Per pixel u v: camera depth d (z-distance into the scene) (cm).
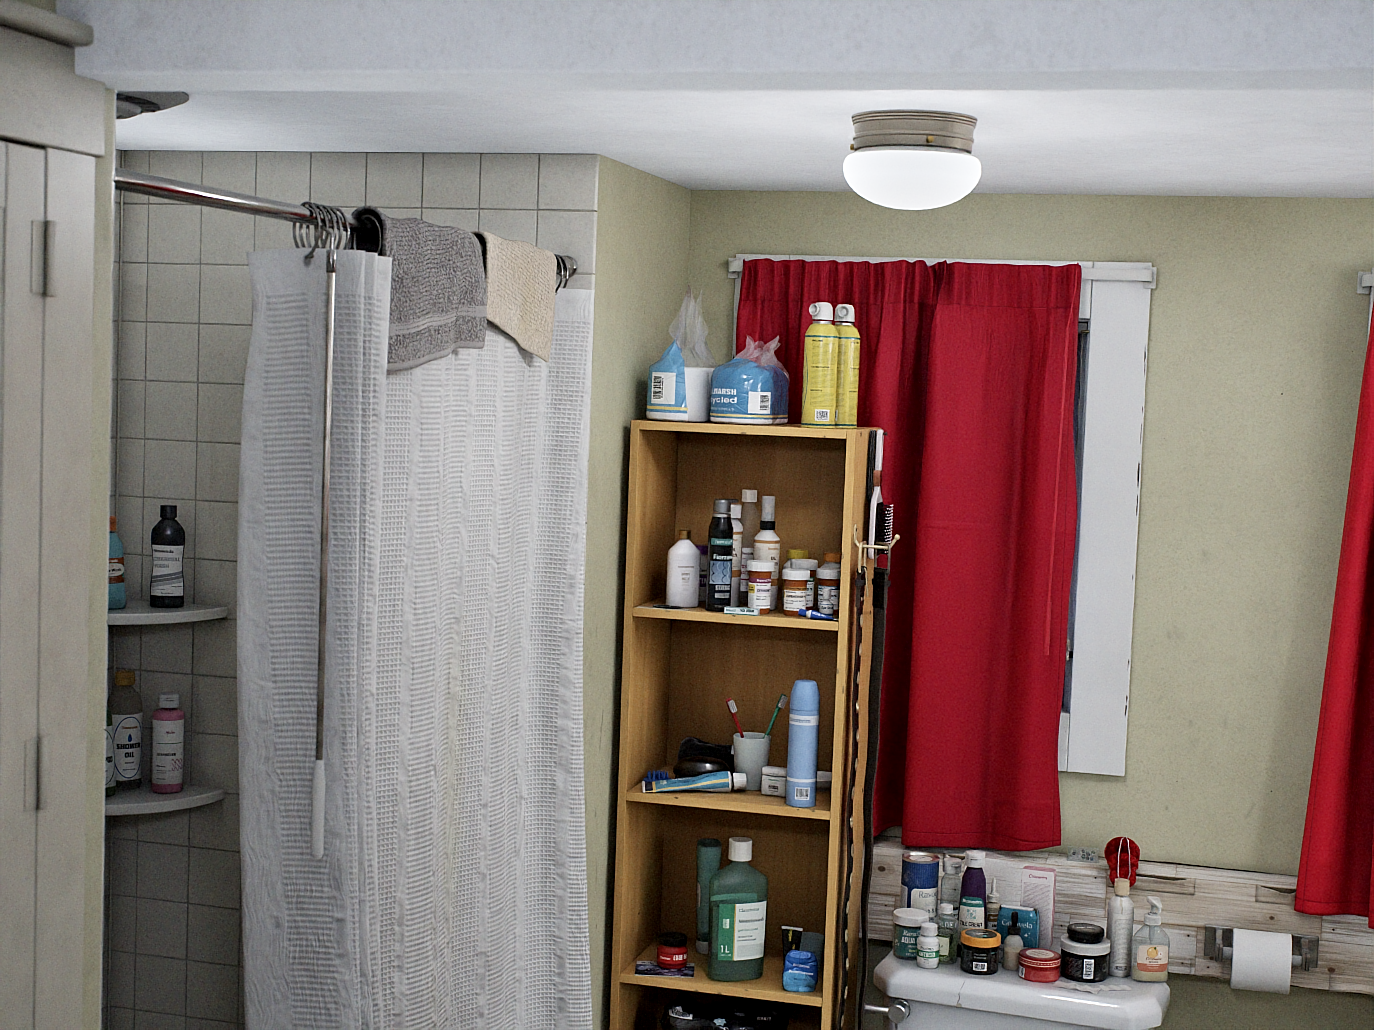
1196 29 152.2
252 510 241.9
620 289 350.8
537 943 336.8
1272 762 370.5
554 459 331.8
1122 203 371.5
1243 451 368.5
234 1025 362.5
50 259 175.1
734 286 392.2
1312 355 364.2
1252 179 336.3
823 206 386.5
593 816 352.5
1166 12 152.7
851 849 351.5
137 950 366.8
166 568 351.7
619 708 364.6
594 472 341.9
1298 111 254.3
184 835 362.8
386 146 335.7
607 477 349.5
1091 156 311.9
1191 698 373.7
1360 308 361.5
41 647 178.3
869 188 270.7
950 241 380.4
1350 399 362.9
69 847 184.6
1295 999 371.9
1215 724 372.8
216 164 353.0
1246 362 367.4
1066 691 384.0
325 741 244.1
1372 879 350.5
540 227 337.7
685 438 380.3
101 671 191.9
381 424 252.9
